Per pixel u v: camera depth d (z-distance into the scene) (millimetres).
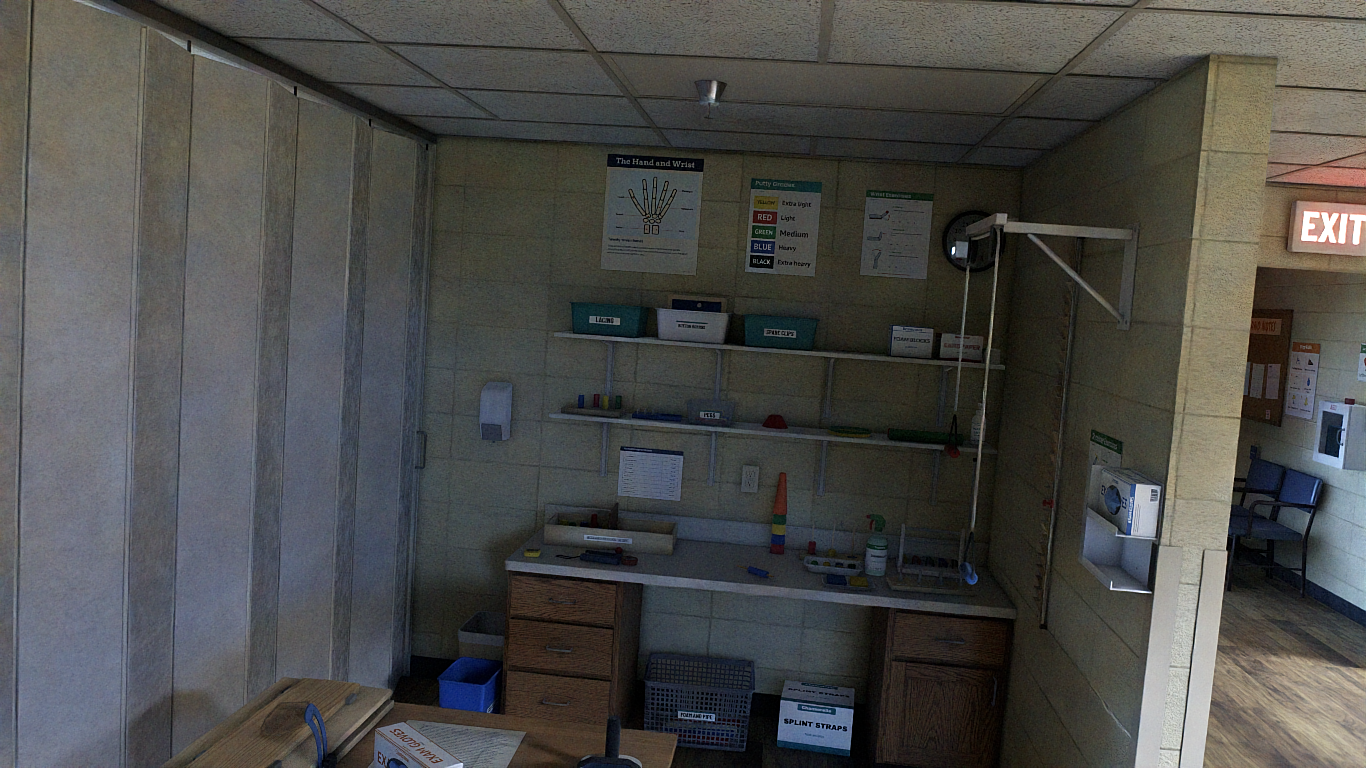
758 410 4541
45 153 2242
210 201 2881
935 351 4362
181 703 2939
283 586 3515
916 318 4443
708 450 4576
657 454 4598
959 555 4248
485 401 4565
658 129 4019
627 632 4265
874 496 4512
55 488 2342
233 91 2925
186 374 2854
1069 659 3129
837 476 4523
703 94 3067
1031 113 3217
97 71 2348
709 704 4646
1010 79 2776
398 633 4575
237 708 3164
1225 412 2419
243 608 3153
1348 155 3514
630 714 4541
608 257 4564
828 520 4540
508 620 4109
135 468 2571
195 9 2616
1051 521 3394
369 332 4067
